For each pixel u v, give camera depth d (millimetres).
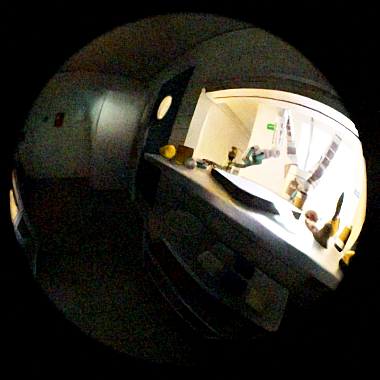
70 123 1052
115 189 1899
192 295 391
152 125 1205
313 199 2325
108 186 1715
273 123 1073
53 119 645
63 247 475
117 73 1086
